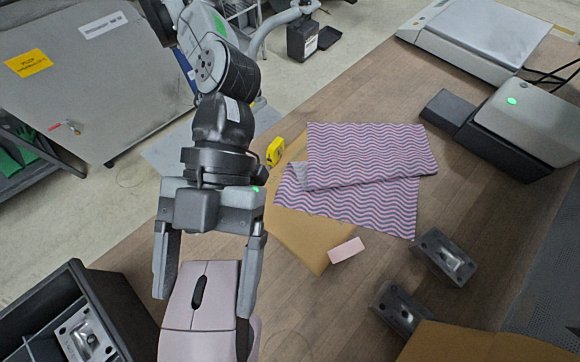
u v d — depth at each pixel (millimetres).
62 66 1037
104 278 391
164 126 1724
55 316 392
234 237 487
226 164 160
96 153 1397
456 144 599
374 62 740
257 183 245
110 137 1396
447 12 737
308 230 495
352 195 530
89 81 1143
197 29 184
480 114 514
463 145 588
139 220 1402
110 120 1333
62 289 365
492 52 650
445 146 596
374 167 548
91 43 1057
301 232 493
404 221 504
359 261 468
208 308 178
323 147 589
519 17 728
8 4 793
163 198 175
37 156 1338
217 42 162
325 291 443
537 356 162
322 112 644
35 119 1087
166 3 193
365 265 464
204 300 181
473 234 495
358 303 434
